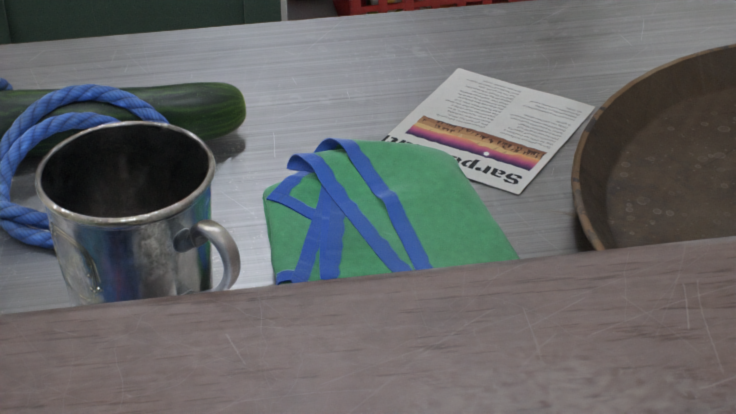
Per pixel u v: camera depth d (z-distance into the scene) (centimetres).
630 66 88.0
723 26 92.1
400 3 241.9
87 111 78.0
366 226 72.1
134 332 34.4
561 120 82.6
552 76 87.1
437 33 91.7
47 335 34.3
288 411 32.1
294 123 82.9
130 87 80.0
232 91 79.6
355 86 86.3
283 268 69.0
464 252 70.2
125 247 60.1
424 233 71.1
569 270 36.2
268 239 73.7
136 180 66.8
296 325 34.5
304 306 35.1
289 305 35.2
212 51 90.1
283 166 79.3
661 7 94.4
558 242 73.3
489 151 80.0
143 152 66.0
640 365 33.2
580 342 33.9
